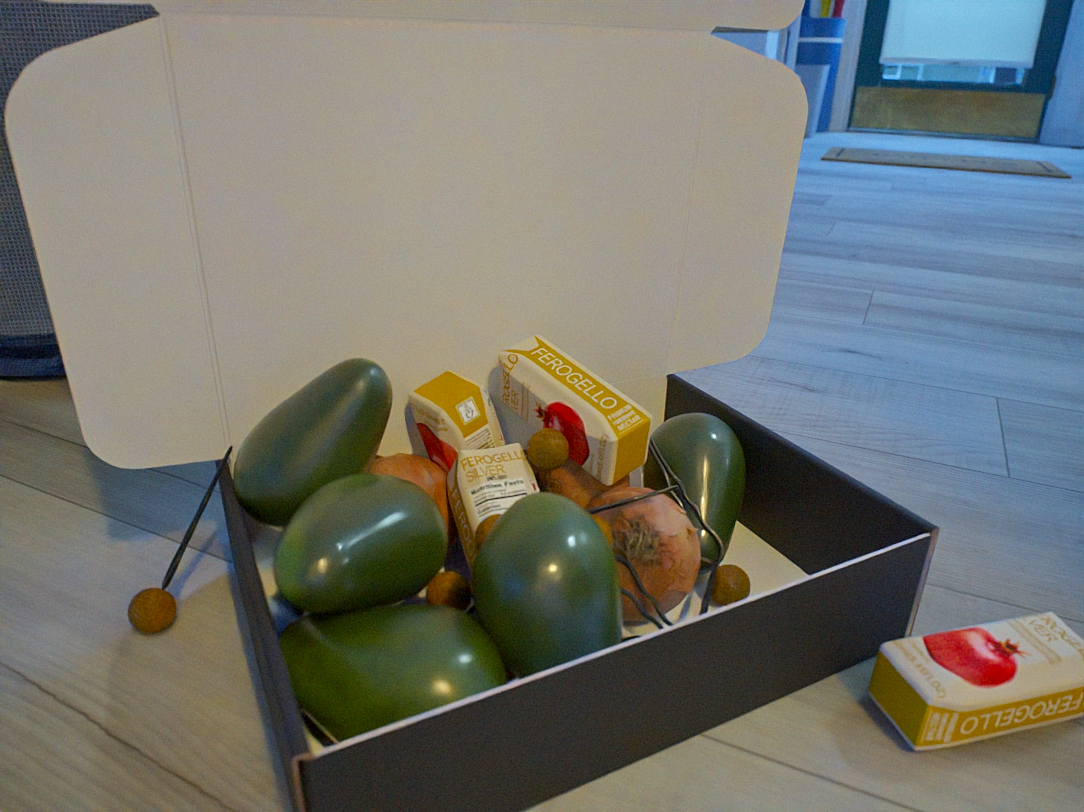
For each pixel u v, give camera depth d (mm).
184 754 353
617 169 488
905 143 3280
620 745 342
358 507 354
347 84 394
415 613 344
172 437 423
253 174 392
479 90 427
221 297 411
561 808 331
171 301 396
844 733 371
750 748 362
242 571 357
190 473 591
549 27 429
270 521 411
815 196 1886
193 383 420
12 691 384
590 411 443
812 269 1212
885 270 1216
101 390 387
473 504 425
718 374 797
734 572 446
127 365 392
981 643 369
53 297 356
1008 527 540
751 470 517
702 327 569
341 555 330
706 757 357
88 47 330
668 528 415
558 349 486
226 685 393
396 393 486
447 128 428
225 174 386
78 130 339
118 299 377
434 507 391
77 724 367
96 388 385
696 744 364
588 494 476
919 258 1298
